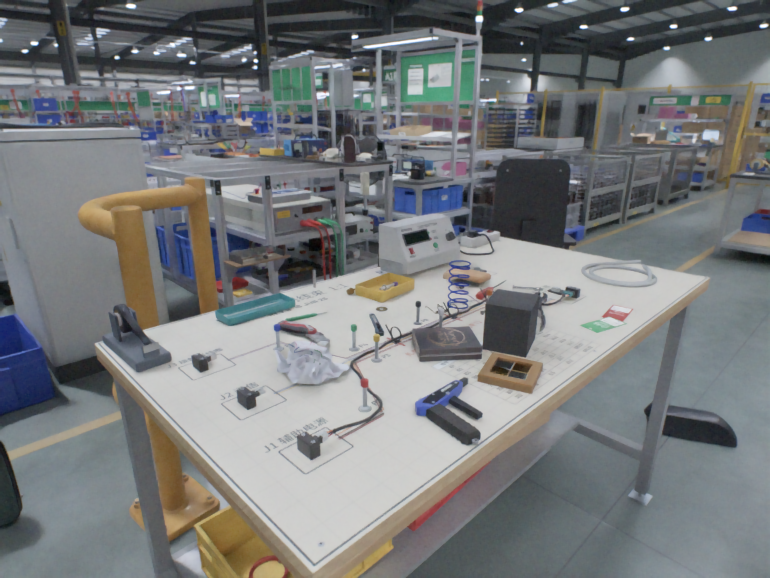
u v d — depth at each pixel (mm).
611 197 6219
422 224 1574
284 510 625
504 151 8720
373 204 5282
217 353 1035
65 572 1516
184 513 1697
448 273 1370
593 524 1697
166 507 1695
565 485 1875
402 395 881
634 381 2608
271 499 643
